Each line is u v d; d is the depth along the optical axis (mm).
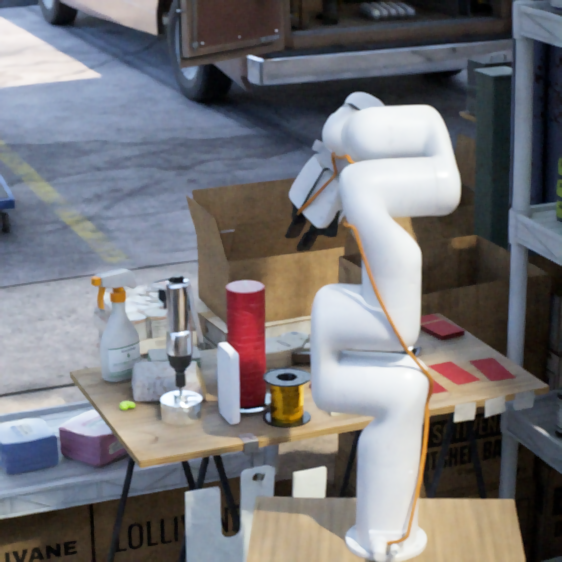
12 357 5257
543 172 4112
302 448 4457
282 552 2353
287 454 4424
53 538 3353
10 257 6318
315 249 4482
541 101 4010
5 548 3327
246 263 4439
